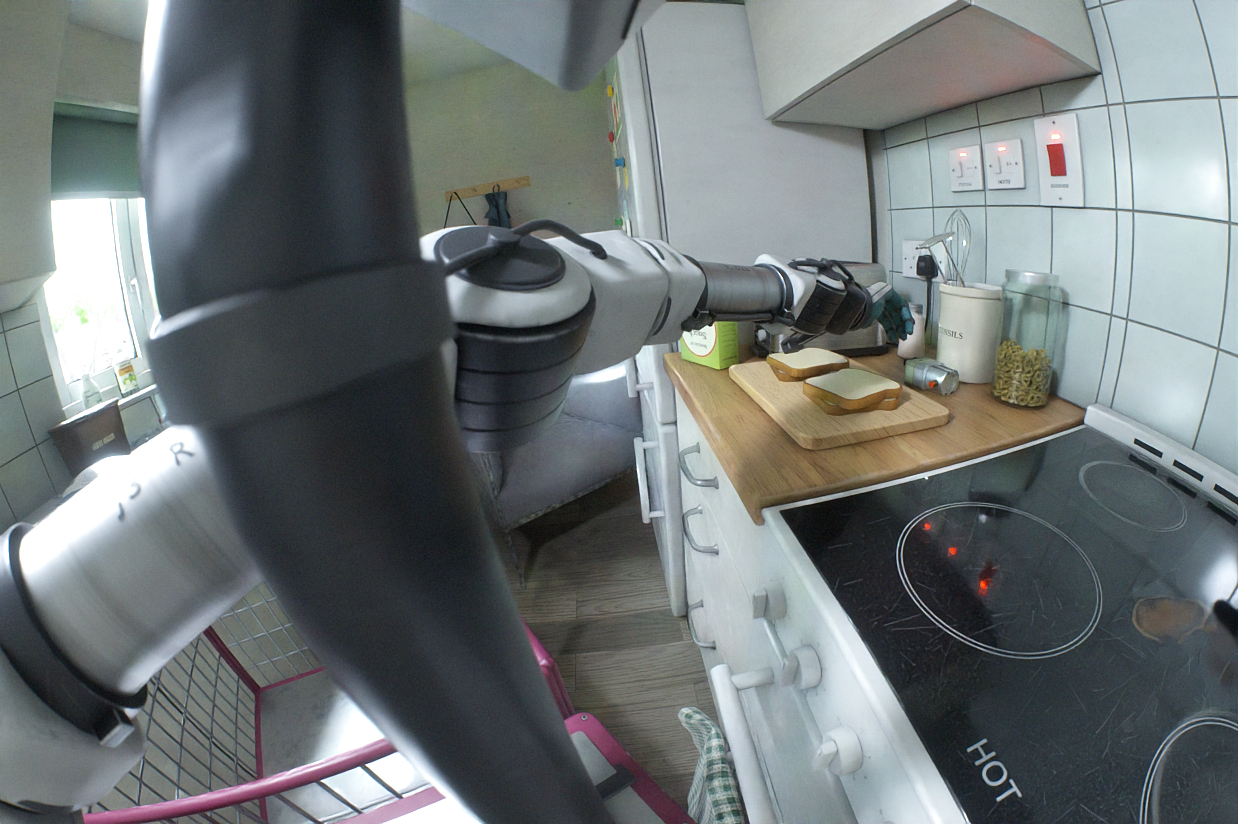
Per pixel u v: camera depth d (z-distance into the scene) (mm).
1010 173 472
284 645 771
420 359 56
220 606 94
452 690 61
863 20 381
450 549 60
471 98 1921
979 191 563
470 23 86
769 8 594
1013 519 287
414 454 54
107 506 67
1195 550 148
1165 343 265
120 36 423
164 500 81
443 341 57
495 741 69
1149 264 269
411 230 54
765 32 646
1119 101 224
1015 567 238
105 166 594
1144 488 246
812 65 542
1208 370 199
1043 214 437
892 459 417
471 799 74
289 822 310
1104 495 266
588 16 65
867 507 357
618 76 788
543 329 182
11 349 348
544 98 1957
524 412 209
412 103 1892
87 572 55
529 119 1995
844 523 343
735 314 358
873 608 249
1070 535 242
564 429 1682
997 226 545
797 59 578
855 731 207
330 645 51
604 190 2163
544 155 2073
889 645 217
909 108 604
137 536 71
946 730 150
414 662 56
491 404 196
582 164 2105
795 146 827
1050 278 390
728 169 843
